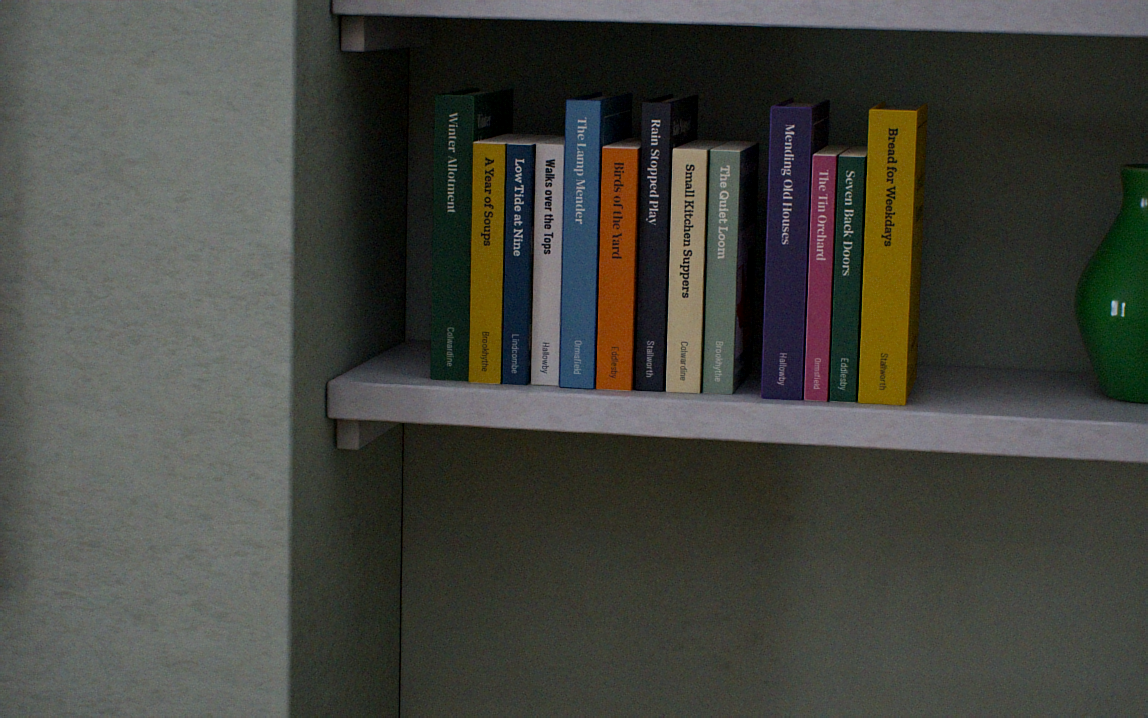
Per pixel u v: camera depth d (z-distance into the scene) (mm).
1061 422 2072
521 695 2467
